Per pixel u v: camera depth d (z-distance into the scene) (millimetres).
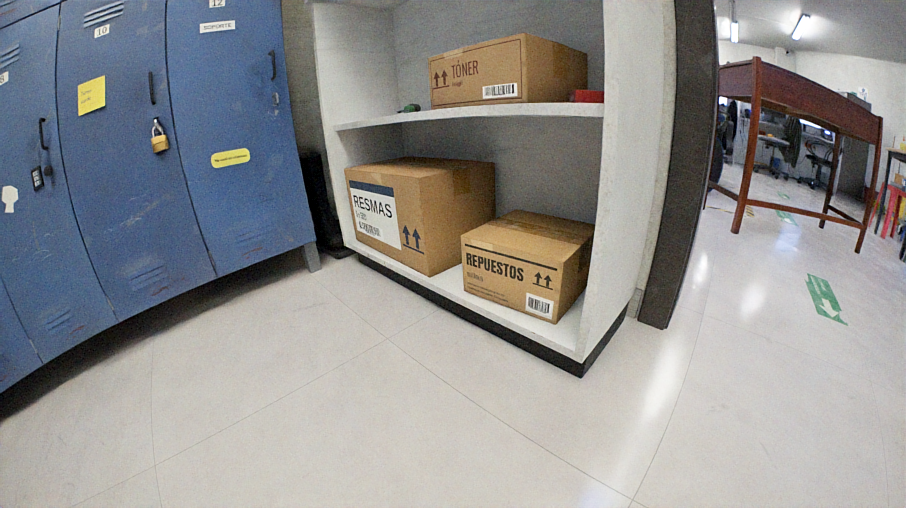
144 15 330
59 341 367
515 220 628
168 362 548
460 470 374
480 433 426
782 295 641
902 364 254
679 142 441
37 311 307
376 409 472
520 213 669
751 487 260
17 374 235
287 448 397
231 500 304
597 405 450
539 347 548
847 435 235
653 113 392
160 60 418
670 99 430
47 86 201
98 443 306
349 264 971
